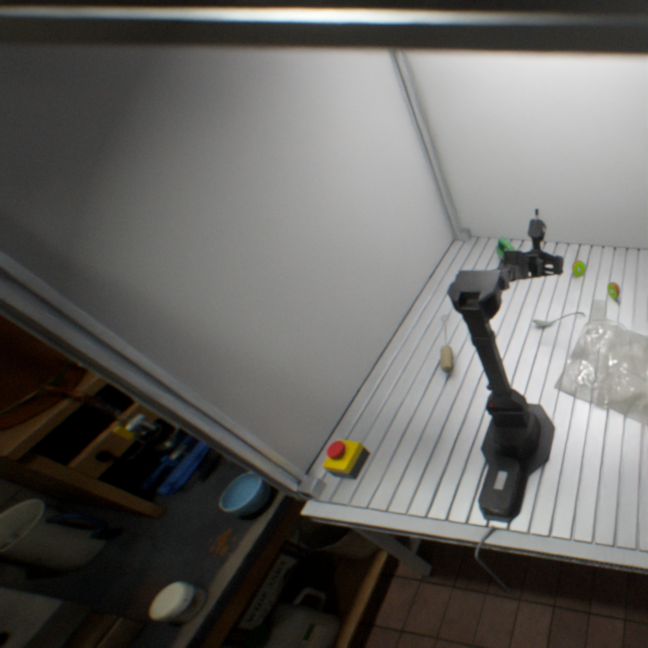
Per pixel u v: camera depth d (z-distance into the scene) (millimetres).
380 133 1077
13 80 454
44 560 762
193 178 641
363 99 1005
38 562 757
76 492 799
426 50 200
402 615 1386
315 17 196
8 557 720
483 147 1282
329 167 912
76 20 213
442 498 863
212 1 205
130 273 570
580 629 1353
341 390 998
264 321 779
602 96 1124
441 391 1061
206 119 654
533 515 849
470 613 1387
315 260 891
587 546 798
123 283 563
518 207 1426
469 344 1166
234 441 705
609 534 810
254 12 199
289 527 966
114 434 794
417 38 196
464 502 857
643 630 1349
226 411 718
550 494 866
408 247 1241
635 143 1205
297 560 1336
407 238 1233
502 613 1387
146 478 931
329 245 928
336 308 963
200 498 910
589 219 1421
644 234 1434
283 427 838
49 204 488
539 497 862
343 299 984
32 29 219
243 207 724
